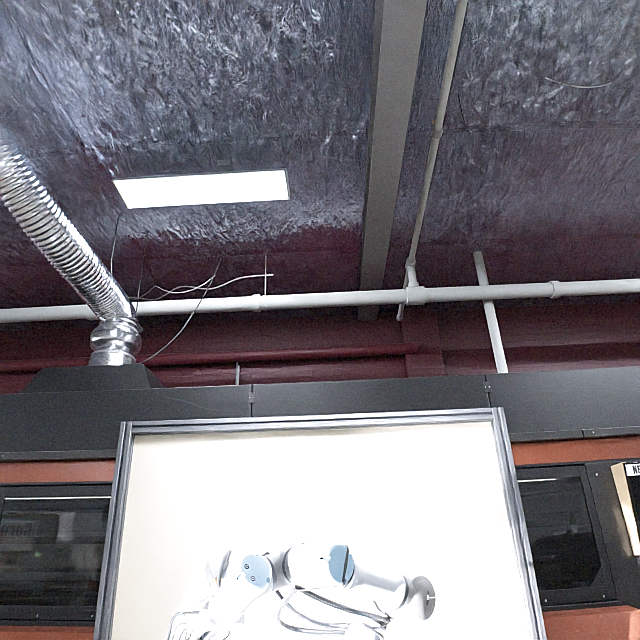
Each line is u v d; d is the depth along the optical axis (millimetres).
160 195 3431
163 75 2828
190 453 1626
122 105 2990
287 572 793
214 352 4972
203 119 3106
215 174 3310
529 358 4997
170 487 1578
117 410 2668
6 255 4219
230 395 2685
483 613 1393
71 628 1796
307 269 4558
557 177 3628
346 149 3357
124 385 2908
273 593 1432
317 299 4075
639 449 2081
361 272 4599
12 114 3001
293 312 5220
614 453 2079
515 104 3070
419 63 2816
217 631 880
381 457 1606
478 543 1480
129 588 1445
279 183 3370
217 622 822
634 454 2073
